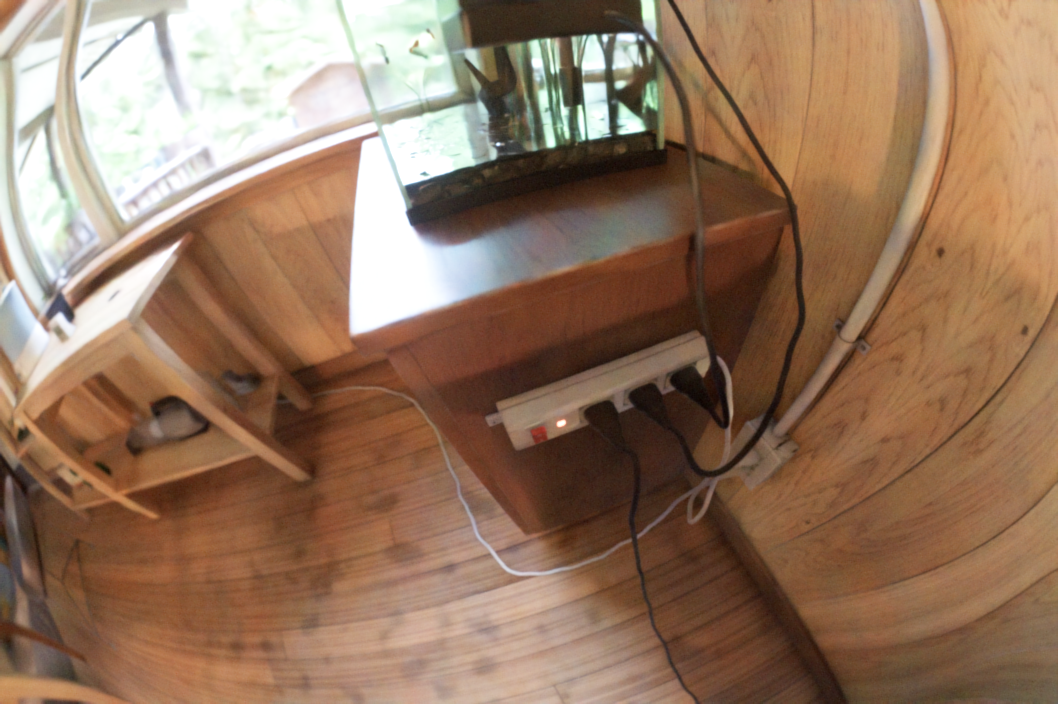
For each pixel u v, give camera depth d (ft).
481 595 2.201
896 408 0.871
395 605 2.173
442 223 1.053
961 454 0.627
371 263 0.949
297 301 3.182
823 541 1.319
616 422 1.054
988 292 0.492
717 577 2.063
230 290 2.833
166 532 2.558
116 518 2.598
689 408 1.669
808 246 1.044
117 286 1.786
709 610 1.904
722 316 1.217
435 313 0.772
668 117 1.399
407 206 1.031
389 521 2.672
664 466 2.197
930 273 0.658
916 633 0.622
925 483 0.767
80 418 2.762
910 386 0.806
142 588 1.993
